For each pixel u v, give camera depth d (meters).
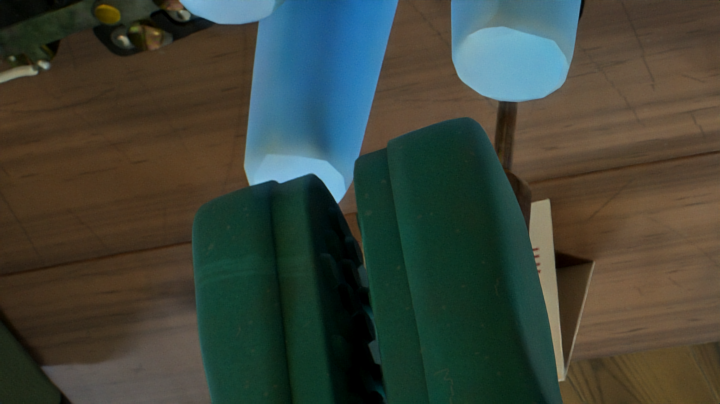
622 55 0.478
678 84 0.488
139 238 0.554
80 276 0.573
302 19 0.163
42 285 0.578
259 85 0.161
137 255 0.562
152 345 0.608
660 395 2.110
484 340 0.127
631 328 0.592
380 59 0.169
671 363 2.048
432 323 0.128
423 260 0.132
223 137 0.511
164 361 0.617
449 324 0.128
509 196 0.142
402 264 0.133
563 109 0.498
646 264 0.561
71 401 0.644
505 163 0.424
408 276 0.131
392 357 0.128
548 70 0.146
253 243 0.137
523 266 0.137
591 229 0.546
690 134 0.506
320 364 0.129
